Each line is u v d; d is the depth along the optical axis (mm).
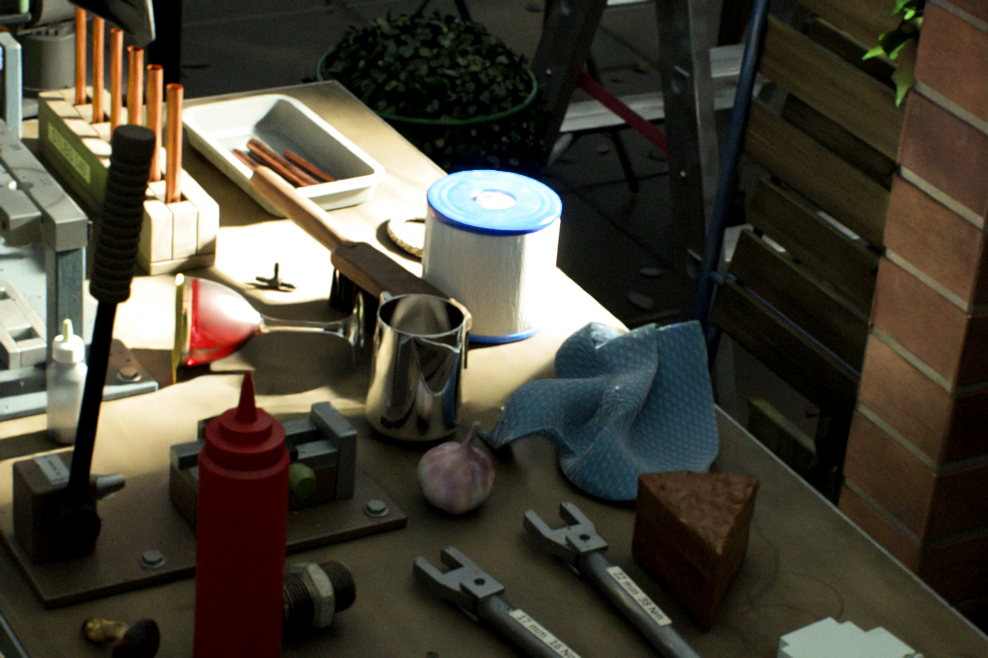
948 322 2003
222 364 1887
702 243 3413
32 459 1619
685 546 1631
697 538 1613
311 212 1998
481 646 1592
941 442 2037
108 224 1499
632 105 3887
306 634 1587
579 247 4088
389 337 1763
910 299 2042
